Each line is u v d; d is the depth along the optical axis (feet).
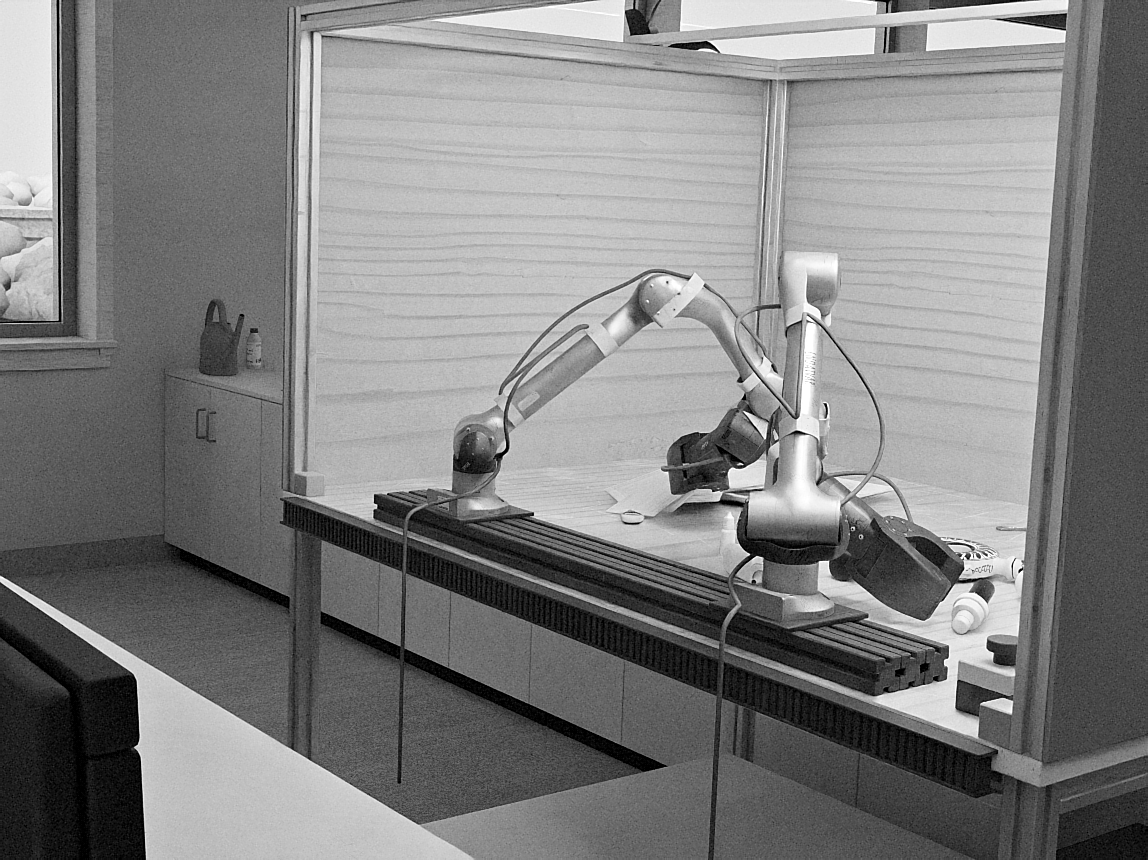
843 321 10.641
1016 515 9.237
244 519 18.214
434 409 9.691
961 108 9.777
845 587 7.327
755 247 11.076
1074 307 4.905
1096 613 5.128
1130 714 5.322
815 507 6.154
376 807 5.089
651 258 10.542
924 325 10.098
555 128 9.945
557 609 6.961
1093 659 5.153
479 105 9.592
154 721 5.816
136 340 19.402
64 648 1.104
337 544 8.465
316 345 9.015
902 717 5.516
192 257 19.701
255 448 17.905
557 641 13.753
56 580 18.789
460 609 14.888
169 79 19.218
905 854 9.830
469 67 9.515
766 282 11.013
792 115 10.908
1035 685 5.133
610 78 10.145
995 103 9.575
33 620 1.170
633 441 10.661
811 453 6.334
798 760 11.586
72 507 19.190
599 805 10.429
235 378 19.006
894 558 6.648
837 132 10.591
